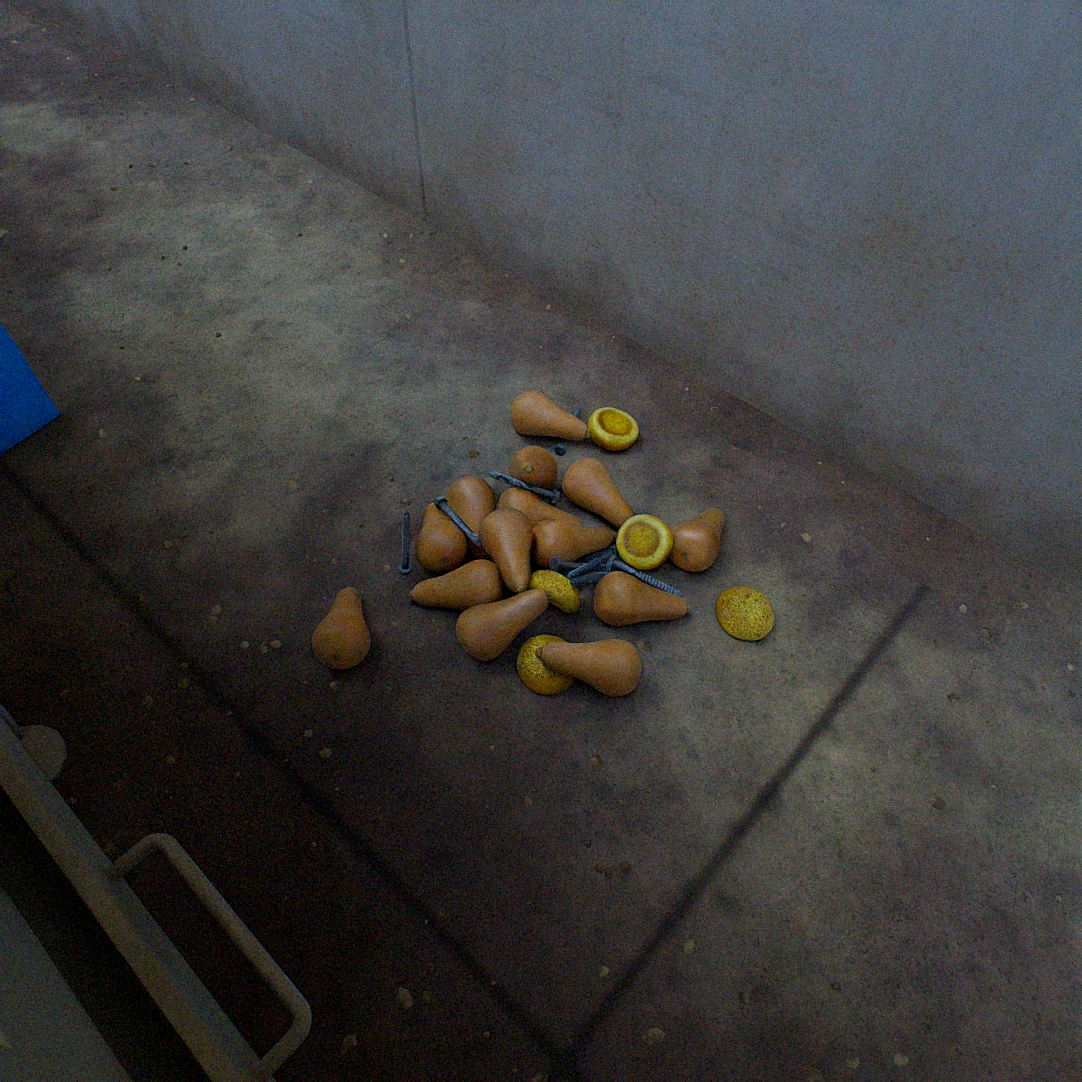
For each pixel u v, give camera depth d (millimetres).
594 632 1026
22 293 1431
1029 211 856
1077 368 914
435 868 848
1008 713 967
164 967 525
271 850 856
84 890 546
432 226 1576
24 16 2160
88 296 1429
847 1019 770
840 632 1032
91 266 1483
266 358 1336
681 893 837
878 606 1057
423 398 1283
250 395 1281
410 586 1064
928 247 949
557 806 890
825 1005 777
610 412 1214
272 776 905
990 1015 774
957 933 818
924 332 1014
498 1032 759
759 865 855
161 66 1936
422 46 1315
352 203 1625
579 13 1084
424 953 799
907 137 895
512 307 1429
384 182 1599
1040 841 875
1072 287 870
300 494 1158
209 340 1361
